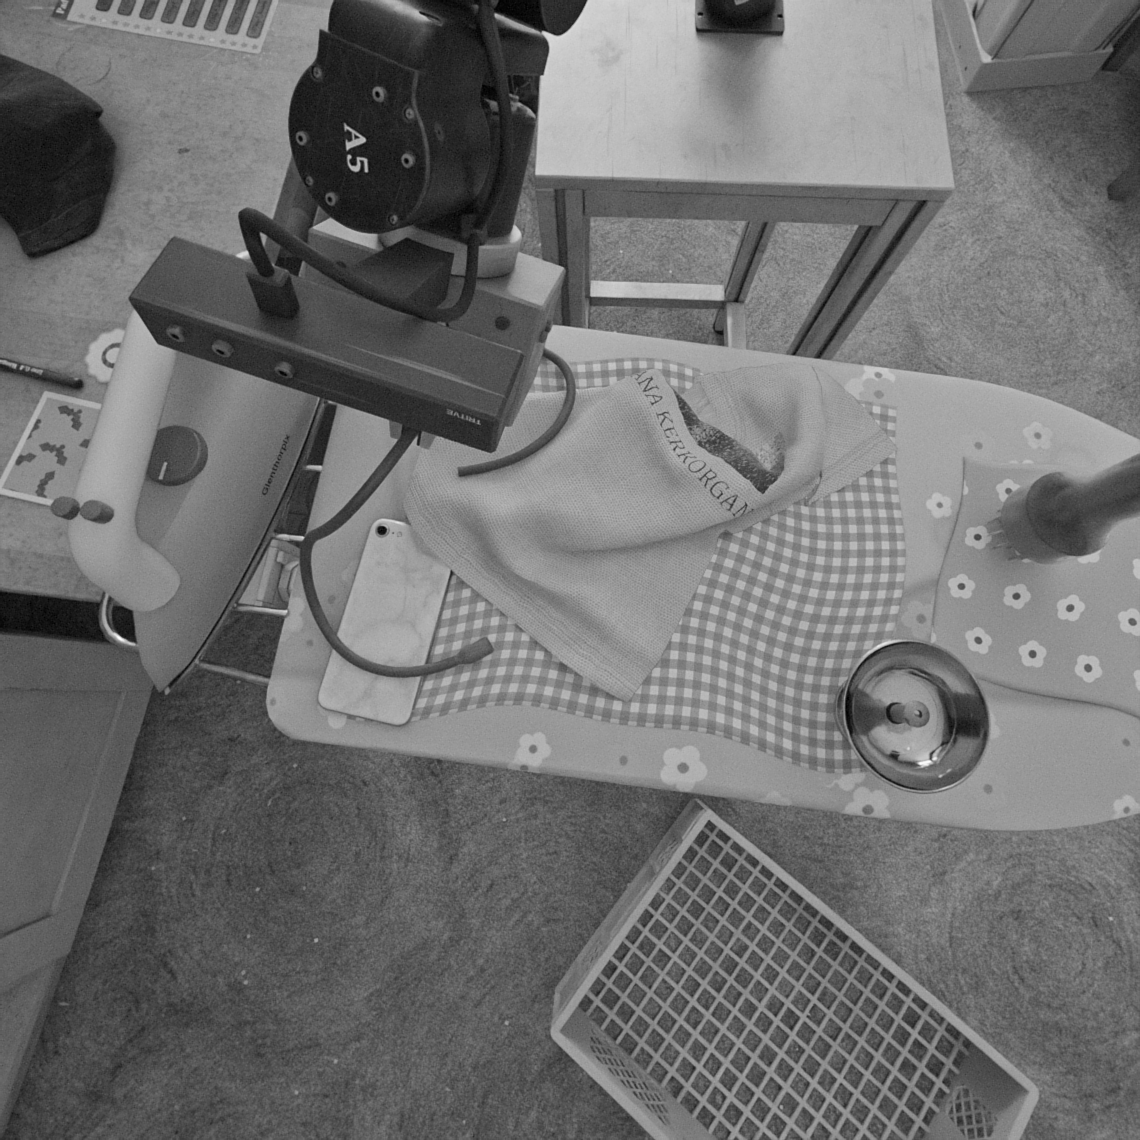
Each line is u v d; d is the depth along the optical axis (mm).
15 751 967
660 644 499
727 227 1624
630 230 1617
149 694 1224
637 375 535
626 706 493
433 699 492
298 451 542
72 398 684
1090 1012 1219
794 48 625
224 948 1220
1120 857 1284
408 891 1247
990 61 1663
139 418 416
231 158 762
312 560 517
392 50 233
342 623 497
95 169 730
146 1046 1183
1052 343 1559
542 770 484
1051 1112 1182
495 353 244
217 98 783
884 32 631
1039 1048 1204
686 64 618
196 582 479
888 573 521
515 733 487
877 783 483
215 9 814
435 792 1292
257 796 1284
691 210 625
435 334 242
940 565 524
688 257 1601
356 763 1303
